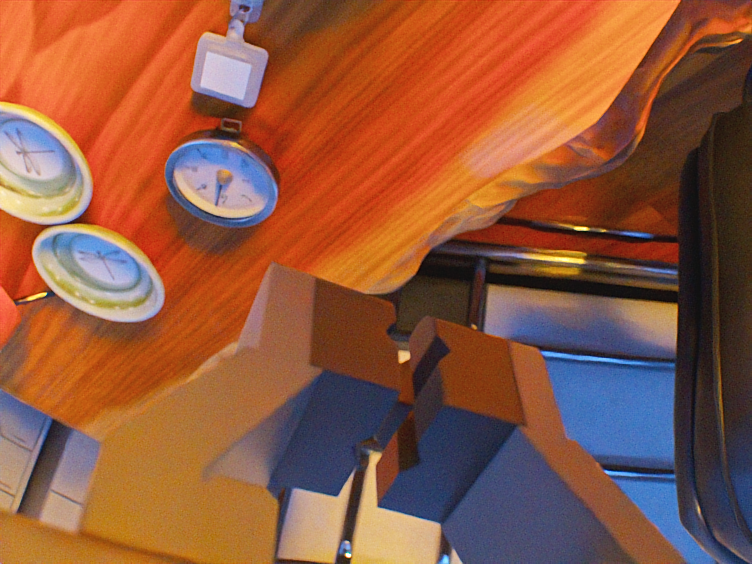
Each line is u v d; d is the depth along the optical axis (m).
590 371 1.269
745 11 0.299
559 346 1.304
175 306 0.535
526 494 0.075
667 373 1.259
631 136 0.366
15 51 0.373
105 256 0.489
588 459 0.076
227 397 0.062
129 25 0.352
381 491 0.084
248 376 0.066
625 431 1.192
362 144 0.392
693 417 0.435
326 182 0.417
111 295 0.518
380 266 0.465
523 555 0.075
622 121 0.356
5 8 0.350
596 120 0.355
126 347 0.593
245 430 0.060
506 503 0.077
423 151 0.389
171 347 0.580
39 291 0.553
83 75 0.381
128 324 0.566
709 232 0.458
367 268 0.468
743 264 0.422
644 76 0.333
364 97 0.368
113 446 0.052
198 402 0.060
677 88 1.186
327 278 0.482
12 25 0.359
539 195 1.429
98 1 0.343
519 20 0.320
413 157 0.393
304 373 0.070
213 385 0.063
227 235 0.465
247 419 0.061
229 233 0.464
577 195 1.412
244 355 0.068
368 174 0.408
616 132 0.362
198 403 0.060
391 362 0.077
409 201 0.419
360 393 0.074
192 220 0.460
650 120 1.247
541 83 0.344
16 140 0.415
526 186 0.401
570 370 1.272
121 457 0.052
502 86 0.350
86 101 0.396
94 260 0.494
